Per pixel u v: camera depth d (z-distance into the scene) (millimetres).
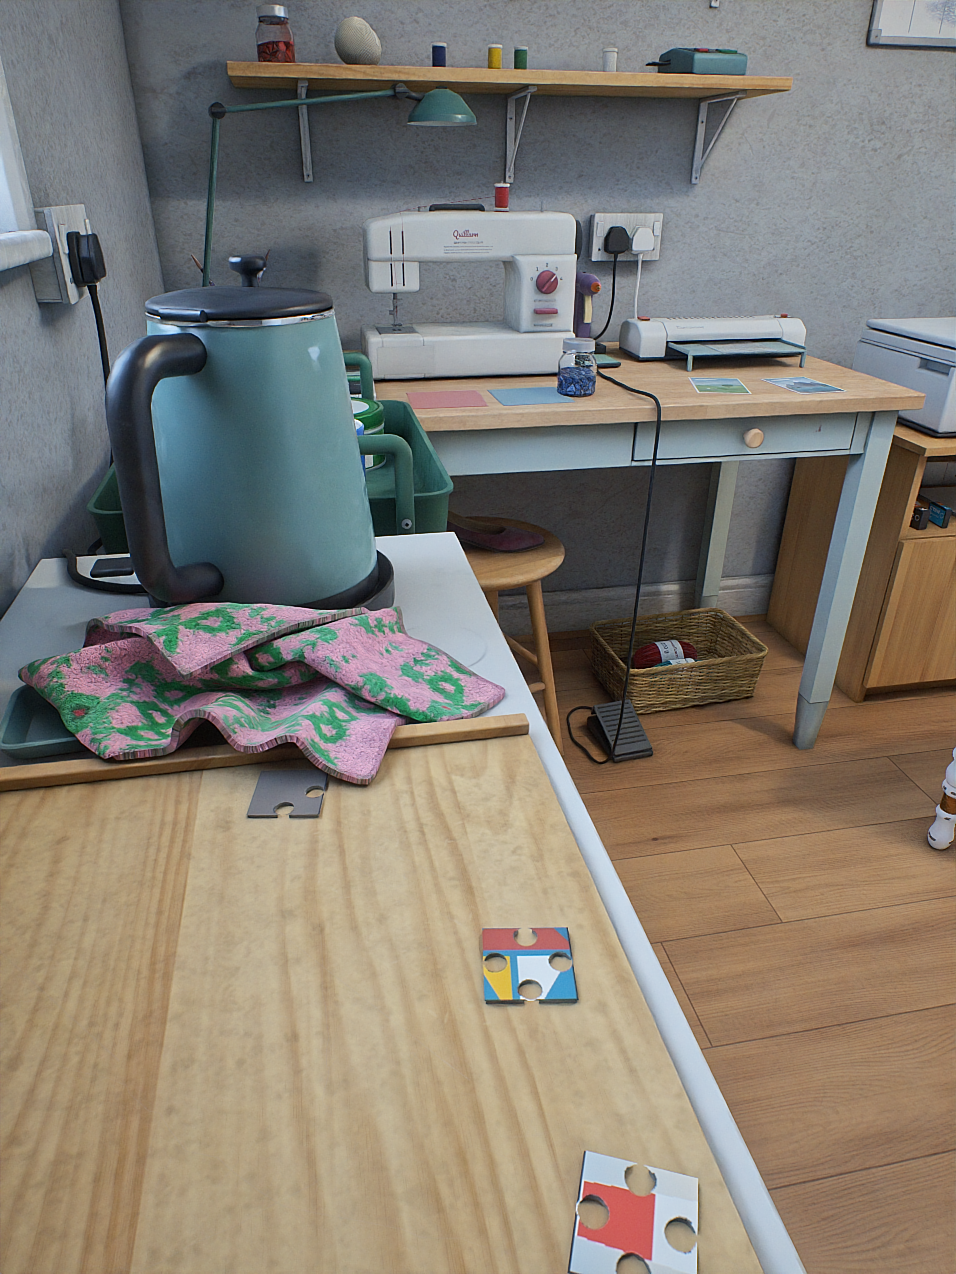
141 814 420
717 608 2079
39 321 860
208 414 516
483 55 1600
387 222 1383
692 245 1836
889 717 1888
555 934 351
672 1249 247
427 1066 301
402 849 399
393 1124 282
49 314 897
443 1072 299
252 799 427
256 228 1662
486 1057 304
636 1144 276
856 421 1444
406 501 795
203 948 347
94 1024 315
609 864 399
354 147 1630
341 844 402
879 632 1836
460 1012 320
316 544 562
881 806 1616
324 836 407
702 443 1405
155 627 498
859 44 1714
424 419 1271
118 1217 256
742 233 1845
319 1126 281
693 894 1414
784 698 1956
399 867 388
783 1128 1063
